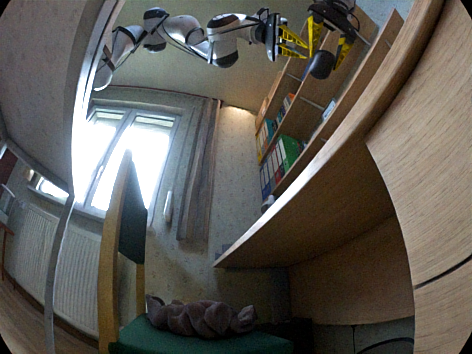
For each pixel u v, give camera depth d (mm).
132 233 383
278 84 1359
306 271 861
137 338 202
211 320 295
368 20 514
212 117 1738
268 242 499
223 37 424
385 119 128
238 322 325
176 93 1962
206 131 1591
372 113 138
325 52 281
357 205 320
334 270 658
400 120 108
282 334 602
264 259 755
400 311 253
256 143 1747
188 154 1491
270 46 414
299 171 1022
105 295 192
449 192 50
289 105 1212
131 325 266
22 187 642
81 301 517
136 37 467
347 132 170
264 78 1833
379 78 116
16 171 638
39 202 715
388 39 334
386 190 274
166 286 877
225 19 386
